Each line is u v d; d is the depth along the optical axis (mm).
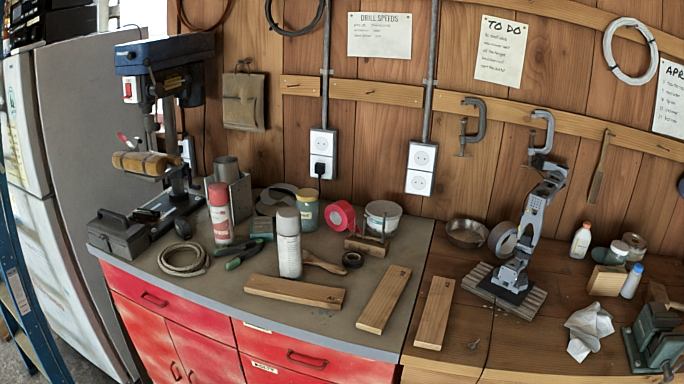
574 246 1102
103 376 1486
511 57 1056
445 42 1109
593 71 976
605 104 999
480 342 810
